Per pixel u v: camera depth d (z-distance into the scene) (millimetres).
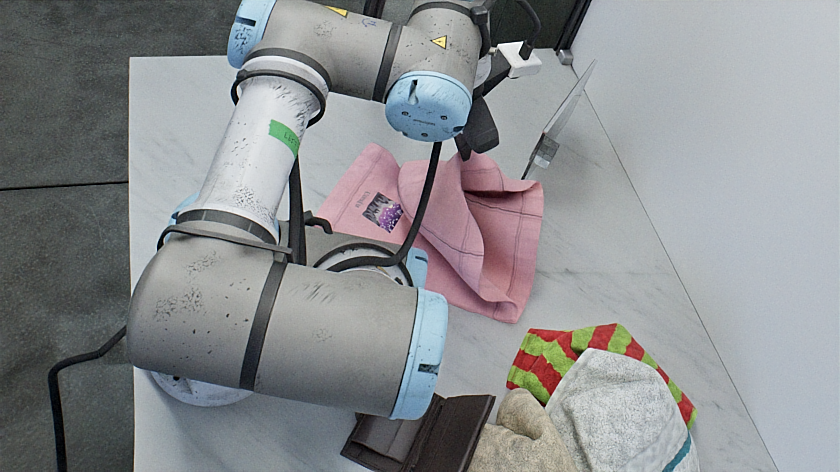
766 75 874
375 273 509
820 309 799
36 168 1697
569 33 1245
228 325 411
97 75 1952
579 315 919
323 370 420
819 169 804
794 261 833
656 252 1030
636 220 1061
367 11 1019
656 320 949
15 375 1379
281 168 504
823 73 801
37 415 1345
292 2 579
